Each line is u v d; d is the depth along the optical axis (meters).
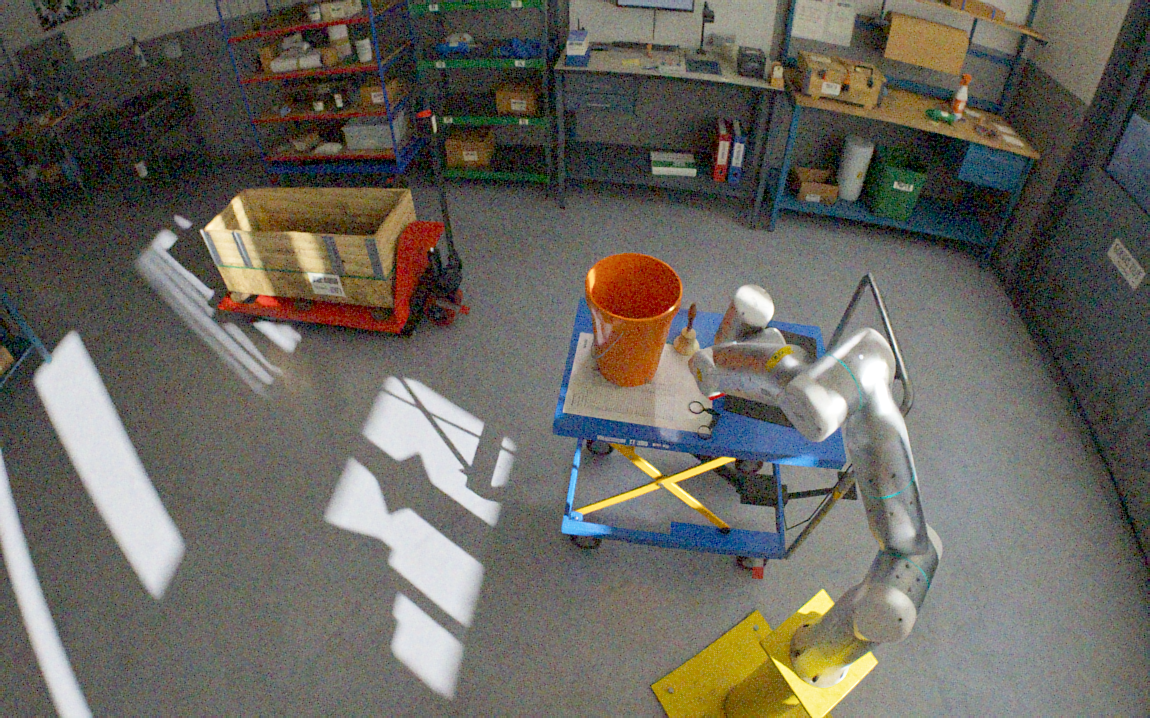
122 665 1.570
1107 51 1.811
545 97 3.173
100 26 3.607
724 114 3.430
